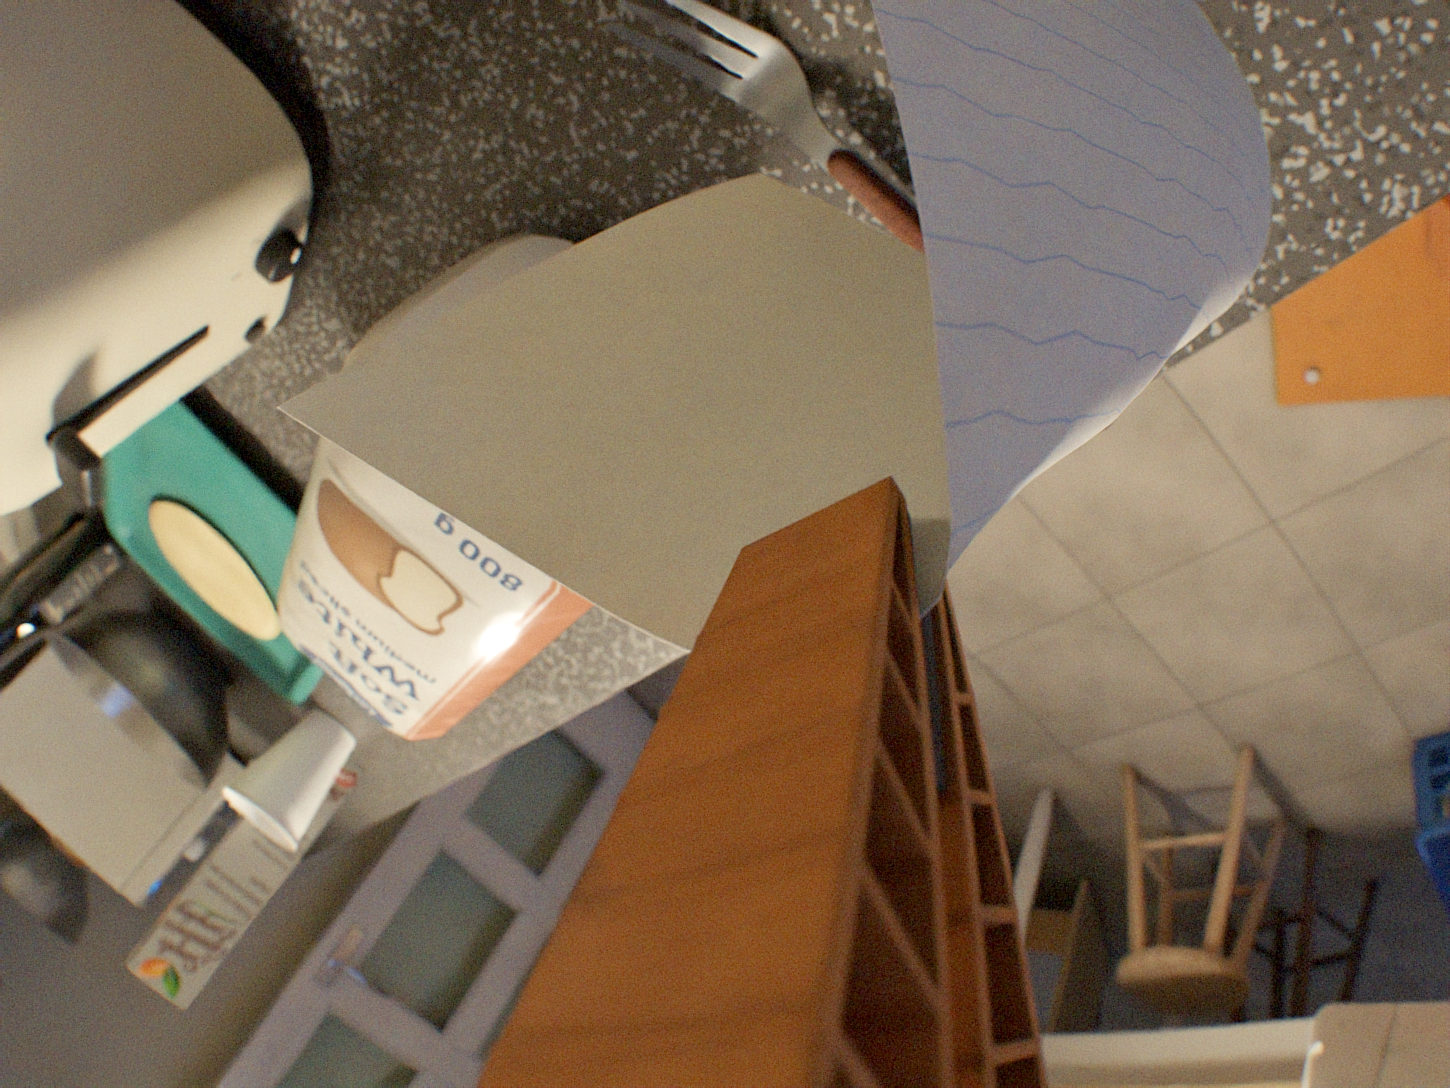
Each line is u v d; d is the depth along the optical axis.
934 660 0.070
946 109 0.074
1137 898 1.474
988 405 0.072
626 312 0.138
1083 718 1.662
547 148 0.296
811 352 0.140
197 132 0.284
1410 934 1.627
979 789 0.066
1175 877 1.868
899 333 0.154
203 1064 1.513
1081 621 1.504
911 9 0.074
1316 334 0.983
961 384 0.070
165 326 0.305
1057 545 1.422
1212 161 0.110
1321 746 1.420
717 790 0.051
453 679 0.329
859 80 0.235
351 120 0.323
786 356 0.137
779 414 0.122
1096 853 1.938
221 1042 1.554
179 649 0.858
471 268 0.277
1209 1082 1.042
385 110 0.313
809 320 0.149
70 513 0.849
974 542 1.501
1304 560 1.210
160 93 0.276
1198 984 1.325
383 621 0.315
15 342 0.237
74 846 0.973
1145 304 0.091
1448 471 1.003
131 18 0.278
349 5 0.285
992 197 0.075
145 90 0.273
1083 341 0.080
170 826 1.061
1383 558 1.136
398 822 1.993
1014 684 1.687
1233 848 1.393
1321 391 1.026
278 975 1.686
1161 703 1.541
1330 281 0.932
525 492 0.102
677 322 0.139
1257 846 1.673
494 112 0.294
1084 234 0.083
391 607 0.304
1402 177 0.180
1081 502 1.346
